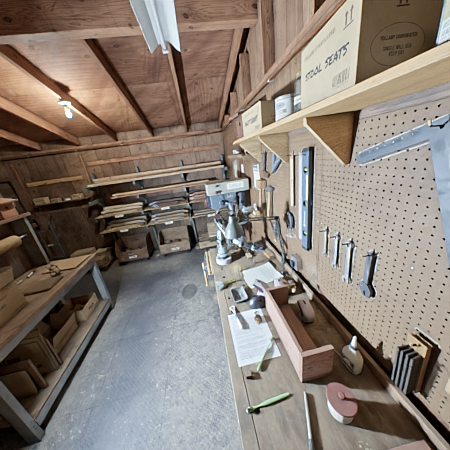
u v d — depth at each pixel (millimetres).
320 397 706
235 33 1688
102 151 3386
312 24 818
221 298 1267
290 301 1162
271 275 1425
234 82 2480
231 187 2171
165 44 992
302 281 1254
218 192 2168
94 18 1172
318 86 537
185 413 1384
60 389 1560
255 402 718
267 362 847
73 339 1930
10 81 1858
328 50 475
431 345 536
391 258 625
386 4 368
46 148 3235
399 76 314
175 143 3539
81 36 1231
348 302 874
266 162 1570
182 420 1348
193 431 1286
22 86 1946
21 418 1250
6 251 1814
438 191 458
